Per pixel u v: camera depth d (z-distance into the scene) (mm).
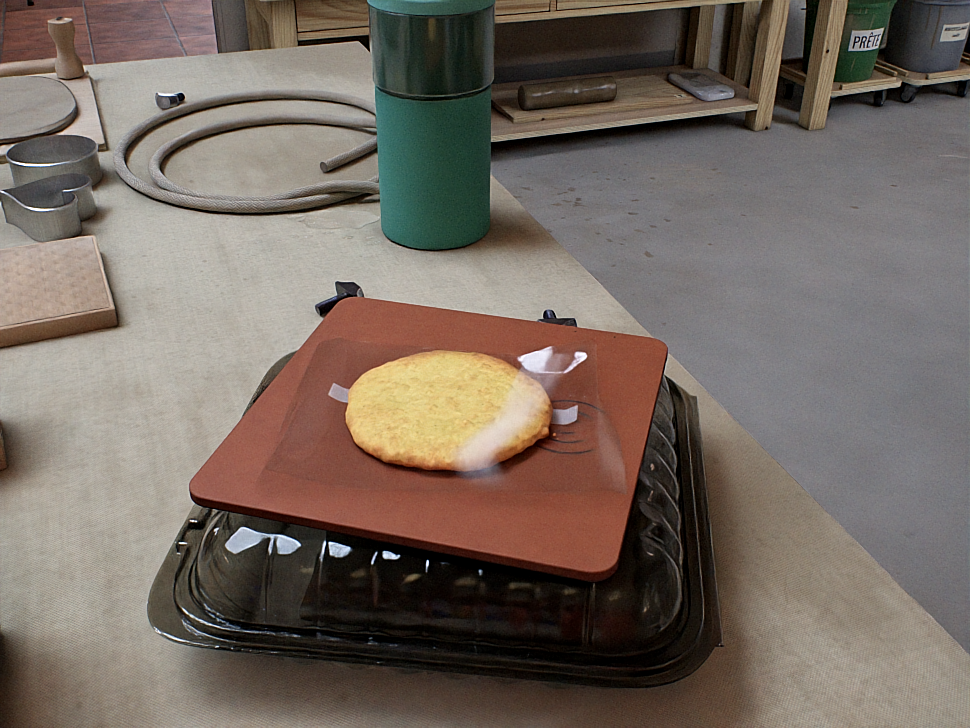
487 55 713
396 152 737
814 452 1861
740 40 3573
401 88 707
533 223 812
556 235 2628
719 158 3094
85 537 500
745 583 477
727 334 2214
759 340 2194
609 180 2942
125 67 1158
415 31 683
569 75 3494
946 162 3078
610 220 2709
